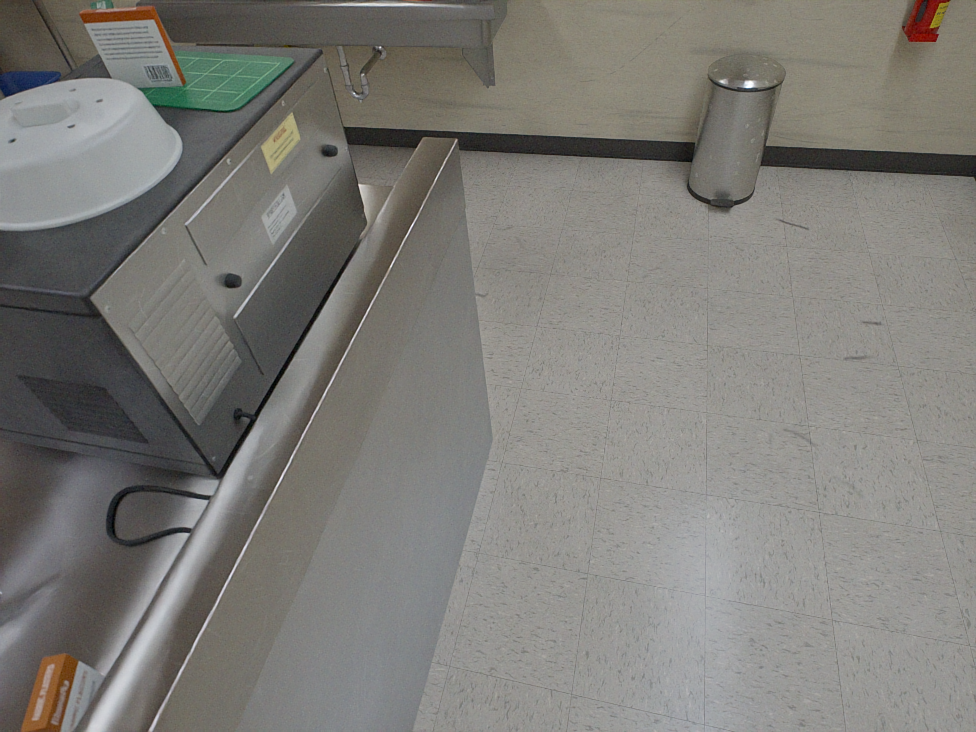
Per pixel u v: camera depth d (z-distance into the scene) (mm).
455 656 1584
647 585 1668
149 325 709
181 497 878
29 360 743
